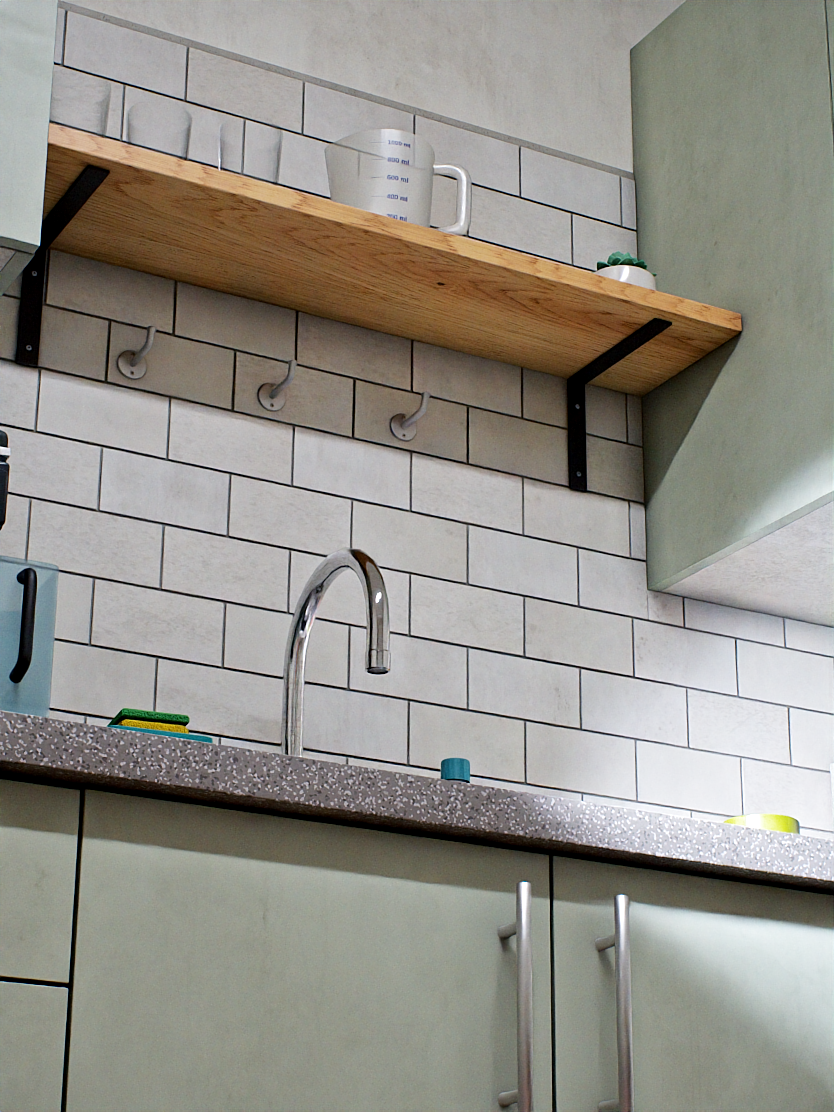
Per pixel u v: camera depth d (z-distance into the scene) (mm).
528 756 2626
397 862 1823
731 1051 1920
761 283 2687
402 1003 1786
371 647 2241
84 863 1697
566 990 1861
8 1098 1615
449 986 1811
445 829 1838
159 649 2443
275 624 2520
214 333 2601
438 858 1842
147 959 1697
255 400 2599
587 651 2712
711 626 2815
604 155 2985
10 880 1665
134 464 2499
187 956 1713
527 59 2973
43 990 1651
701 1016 1916
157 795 1749
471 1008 1814
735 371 2702
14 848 1674
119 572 2449
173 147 2654
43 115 2187
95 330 2528
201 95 2696
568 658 2696
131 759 1713
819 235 2600
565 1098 1830
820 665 2879
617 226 2950
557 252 2884
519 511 2728
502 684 2640
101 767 1699
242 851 1761
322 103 2778
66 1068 1645
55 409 2473
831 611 2855
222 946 1729
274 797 1760
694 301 2679
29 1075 1627
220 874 1746
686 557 2724
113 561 2450
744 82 2797
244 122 2717
